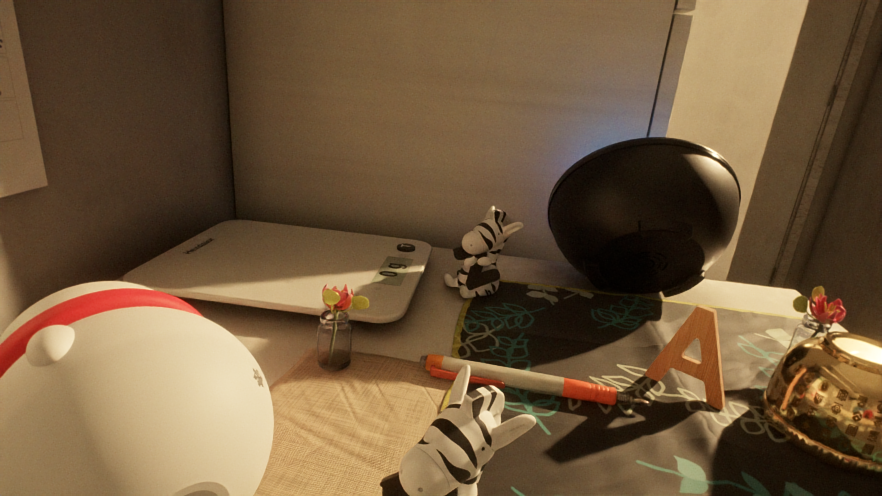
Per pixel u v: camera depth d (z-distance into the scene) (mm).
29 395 153
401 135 548
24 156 324
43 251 352
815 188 2351
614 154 413
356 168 566
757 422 306
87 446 147
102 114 389
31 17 323
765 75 1017
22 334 181
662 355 331
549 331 392
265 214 599
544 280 488
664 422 298
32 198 339
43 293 356
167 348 171
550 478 251
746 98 1035
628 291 463
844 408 267
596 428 288
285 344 347
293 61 536
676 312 443
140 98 427
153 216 461
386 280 415
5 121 309
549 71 508
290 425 272
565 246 457
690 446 278
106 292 200
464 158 547
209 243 461
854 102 2224
